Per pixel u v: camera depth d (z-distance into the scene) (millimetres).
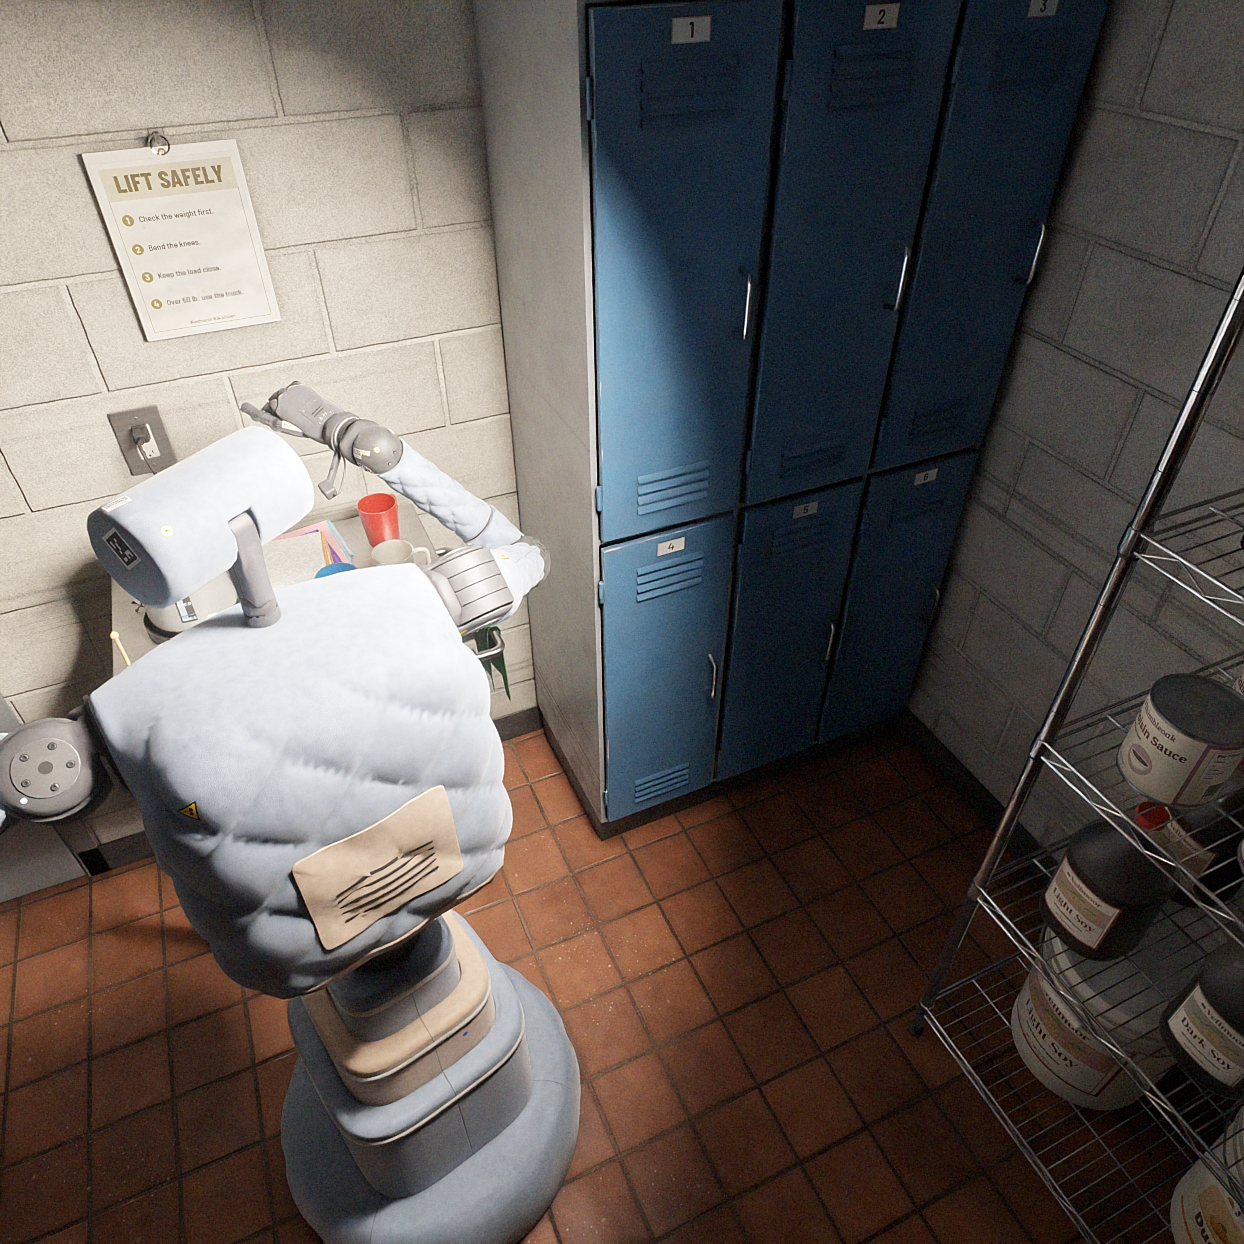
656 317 1418
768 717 2214
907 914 2147
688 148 1277
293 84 1442
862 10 1263
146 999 1994
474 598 1122
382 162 1564
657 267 1367
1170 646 1696
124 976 2036
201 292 1550
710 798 2409
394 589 1050
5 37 1267
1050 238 1695
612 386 1460
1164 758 1193
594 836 2326
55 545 1720
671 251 1361
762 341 1538
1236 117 1342
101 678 1929
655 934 2110
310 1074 1437
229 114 1430
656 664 1918
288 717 898
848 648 2182
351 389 1782
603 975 2033
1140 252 1538
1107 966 1539
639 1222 1660
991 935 2103
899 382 1723
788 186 1378
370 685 938
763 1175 1719
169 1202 1689
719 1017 1957
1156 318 1544
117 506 837
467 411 1917
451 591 1110
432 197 1632
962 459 1938
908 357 1695
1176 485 1595
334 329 1699
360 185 1571
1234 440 1478
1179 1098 1822
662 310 1415
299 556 1774
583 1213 1672
